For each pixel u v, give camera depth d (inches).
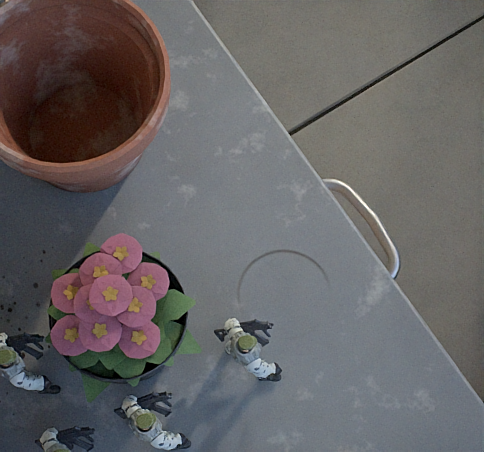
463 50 80.87
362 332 40.59
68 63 41.23
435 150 79.03
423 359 40.38
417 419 39.86
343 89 80.04
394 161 78.80
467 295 76.56
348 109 79.69
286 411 39.88
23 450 39.44
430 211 77.96
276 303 40.80
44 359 40.22
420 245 77.37
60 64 41.15
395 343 40.51
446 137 79.27
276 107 79.64
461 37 81.11
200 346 40.39
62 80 41.94
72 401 39.87
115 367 36.99
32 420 39.69
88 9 38.95
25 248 41.18
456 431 39.78
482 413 39.94
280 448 39.57
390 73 80.55
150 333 35.55
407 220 77.79
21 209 41.53
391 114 79.64
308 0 81.65
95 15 38.96
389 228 77.63
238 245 41.30
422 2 81.73
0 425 39.64
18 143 39.96
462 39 81.08
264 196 41.76
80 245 41.23
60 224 41.41
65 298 36.02
